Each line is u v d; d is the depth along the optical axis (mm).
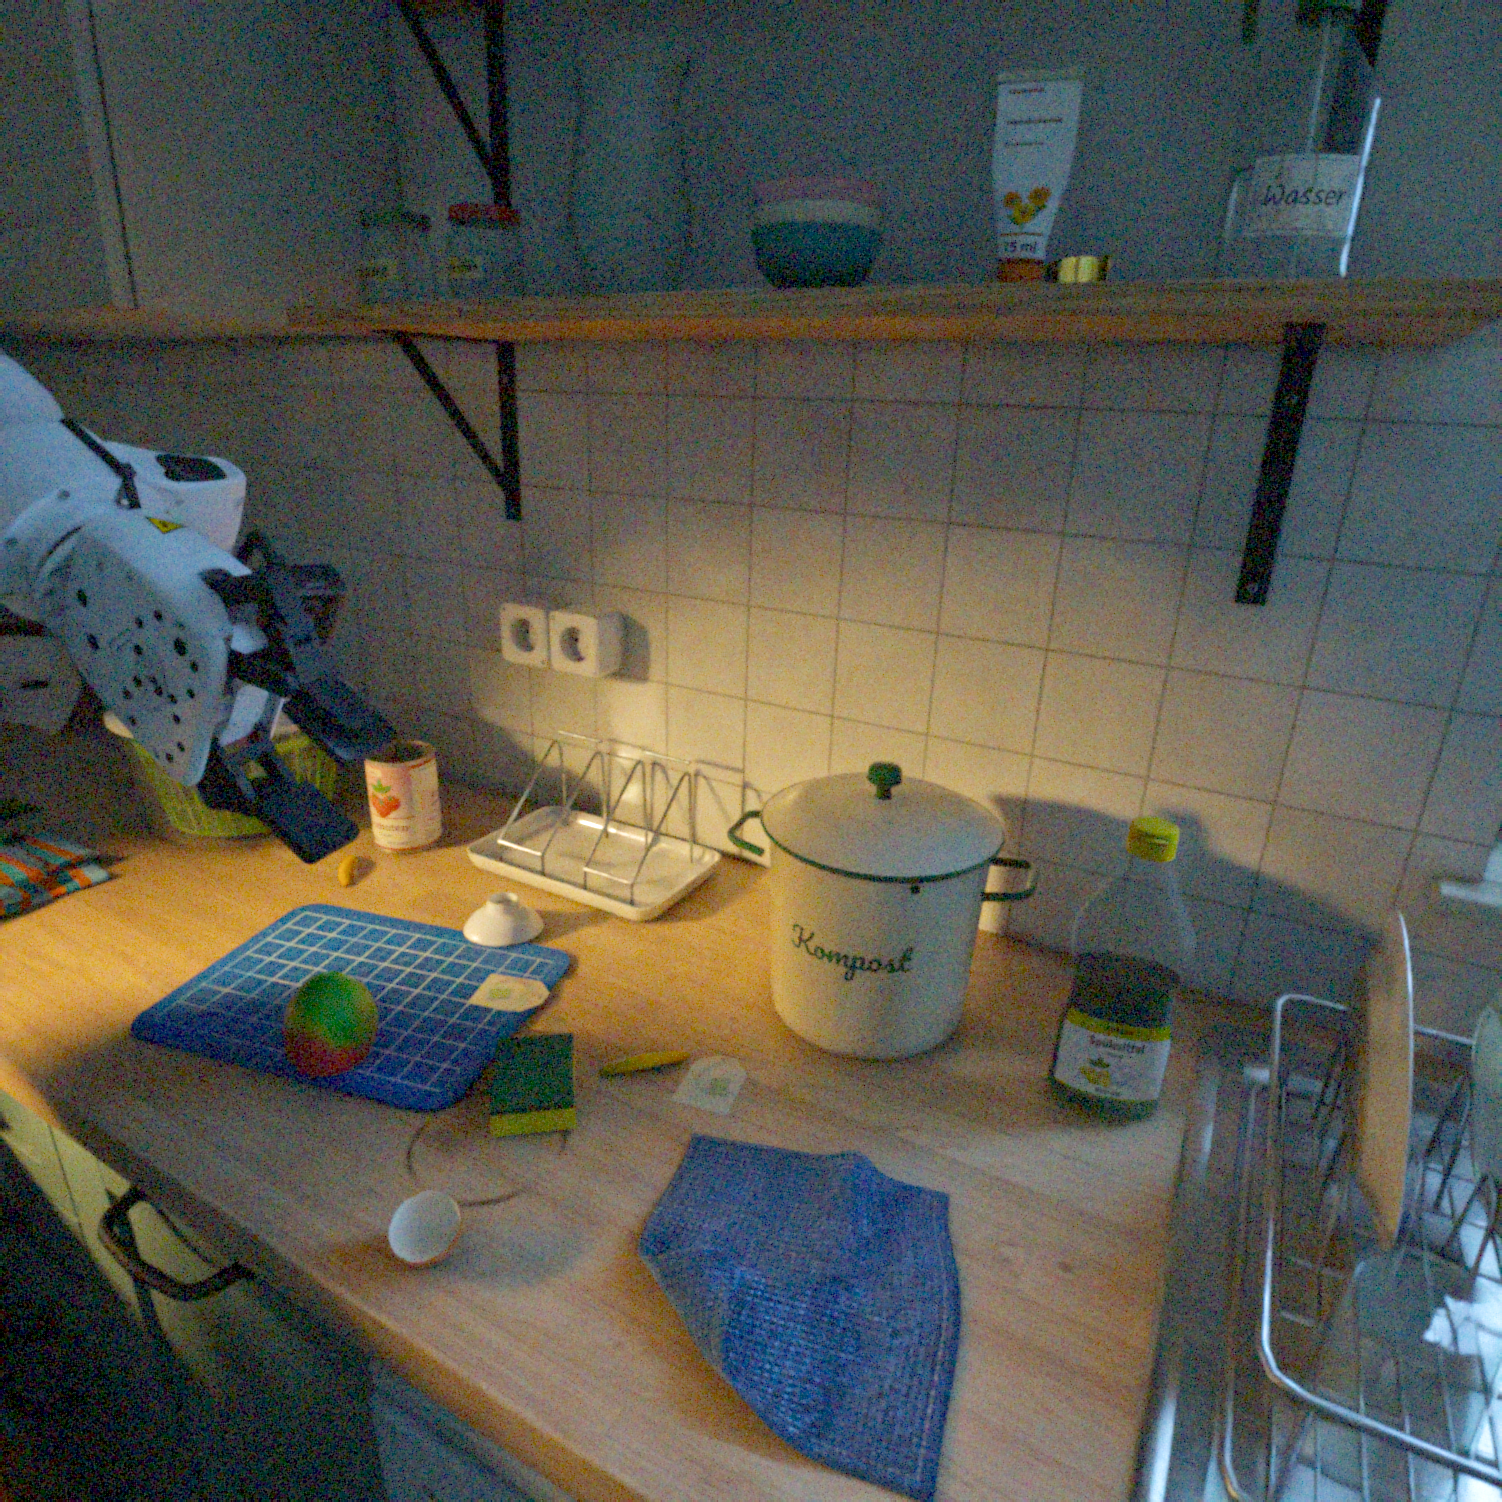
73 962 820
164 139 802
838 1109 682
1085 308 547
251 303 900
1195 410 708
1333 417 667
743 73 806
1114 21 667
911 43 735
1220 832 788
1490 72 578
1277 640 726
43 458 423
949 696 872
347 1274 539
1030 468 779
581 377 967
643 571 1000
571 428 992
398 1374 521
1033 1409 477
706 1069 714
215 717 418
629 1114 670
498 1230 572
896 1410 473
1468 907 681
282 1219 573
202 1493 866
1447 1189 598
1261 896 787
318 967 821
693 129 842
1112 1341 514
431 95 966
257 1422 739
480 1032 745
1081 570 782
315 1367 646
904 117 754
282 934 869
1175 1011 806
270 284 912
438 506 1118
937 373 793
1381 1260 572
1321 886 761
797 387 857
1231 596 733
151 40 776
